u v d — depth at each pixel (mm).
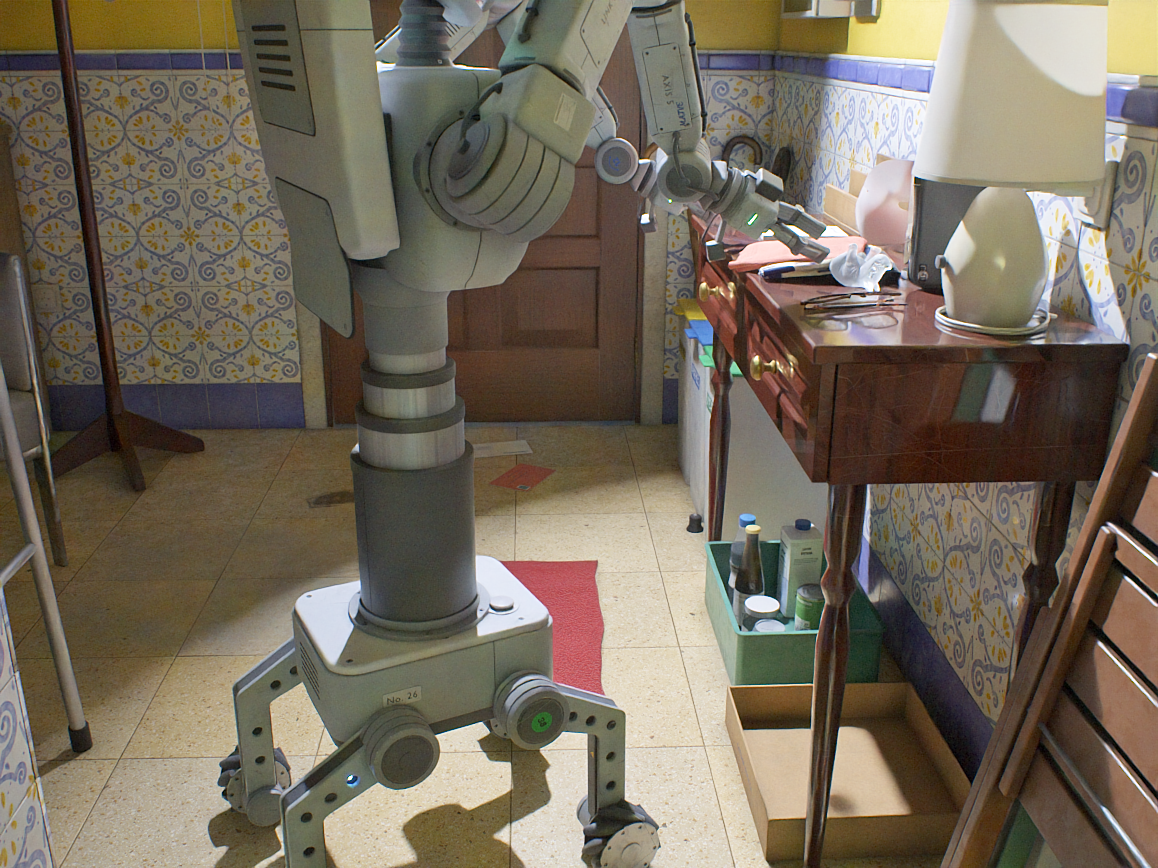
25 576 2506
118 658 2180
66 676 1835
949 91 1271
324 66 1097
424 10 1293
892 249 1866
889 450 1347
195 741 1926
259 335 3352
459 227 1200
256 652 2206
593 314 3404
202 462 3181
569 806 1771
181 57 3070
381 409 1410
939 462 1356
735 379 2403
